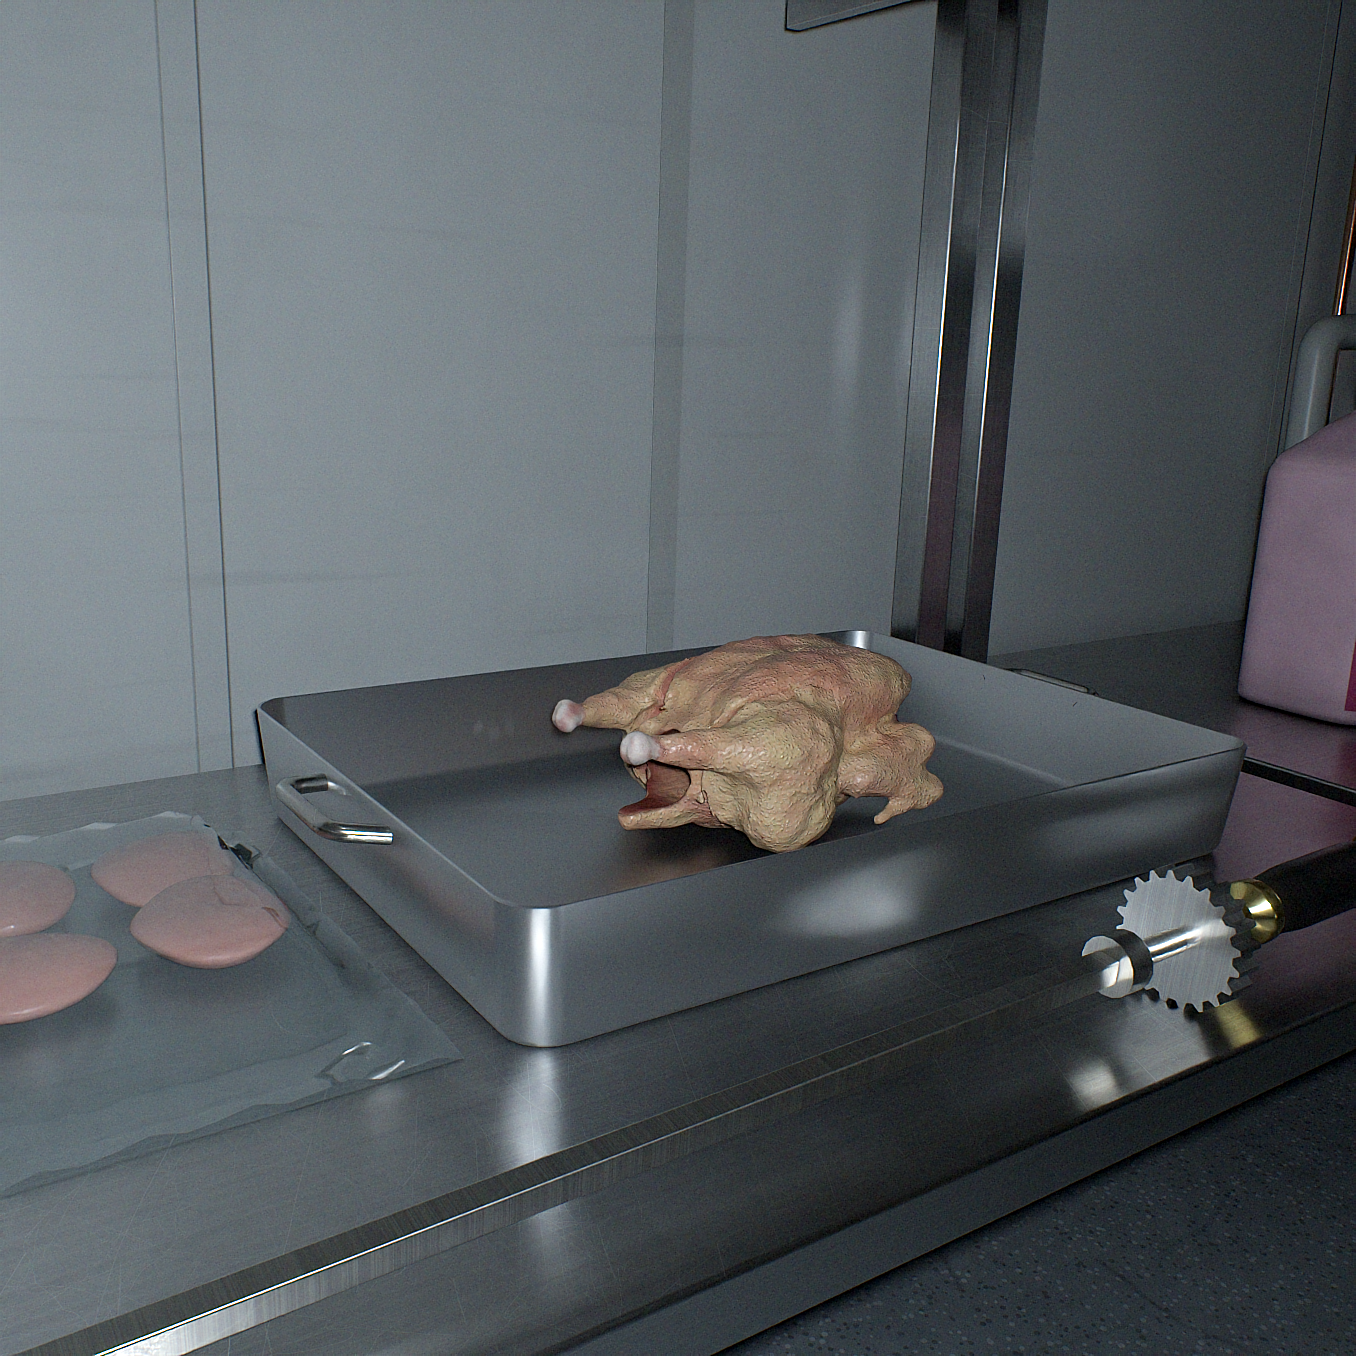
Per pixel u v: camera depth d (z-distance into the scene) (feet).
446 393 3.169
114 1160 1.560
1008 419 3.968
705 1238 1.460
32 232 2.614
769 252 3.594
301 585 3.075
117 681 2.894
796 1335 2.227
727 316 3.564
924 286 3.733
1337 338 4.796
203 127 2.744
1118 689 3.937
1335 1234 2.534
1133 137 4.279
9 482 2.690
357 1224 1.463
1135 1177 2.689
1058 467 4.429
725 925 1.931
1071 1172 1.725
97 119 2.634
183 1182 1.524
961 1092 1.765
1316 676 3.635
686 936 1.894
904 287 3.885
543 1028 1.809
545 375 3.303
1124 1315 2.300
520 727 3.008
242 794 2.797
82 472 2.761
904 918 2.155
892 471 4.019
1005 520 4.343
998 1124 1.695
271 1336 1.296
